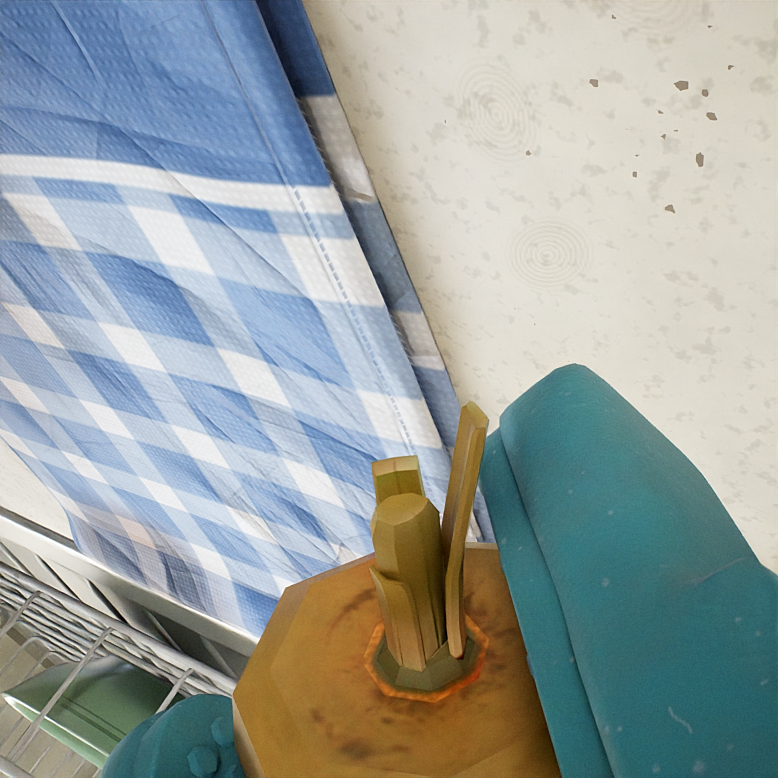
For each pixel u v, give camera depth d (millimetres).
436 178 139
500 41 115
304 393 196
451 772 58
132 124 155
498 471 63
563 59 113
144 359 229
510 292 150
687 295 131
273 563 300
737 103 106
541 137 123
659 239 126
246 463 247
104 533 371
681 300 133
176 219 171
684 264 127
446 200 141
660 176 118
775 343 130
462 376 175
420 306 164
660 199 121
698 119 110
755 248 120
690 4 100
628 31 106
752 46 100
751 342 132
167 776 75
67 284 218
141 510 330
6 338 266
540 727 60
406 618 63
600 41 108
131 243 188
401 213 149
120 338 226
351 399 186
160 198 169
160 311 205
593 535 52
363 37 125
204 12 126
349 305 162
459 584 64
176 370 224
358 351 172
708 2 99
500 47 116
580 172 124
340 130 139
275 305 174
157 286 196
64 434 307
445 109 128
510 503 60
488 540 220
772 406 140
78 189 182
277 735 64
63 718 494
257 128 138
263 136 139
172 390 235
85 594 577
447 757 59
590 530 52
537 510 56
